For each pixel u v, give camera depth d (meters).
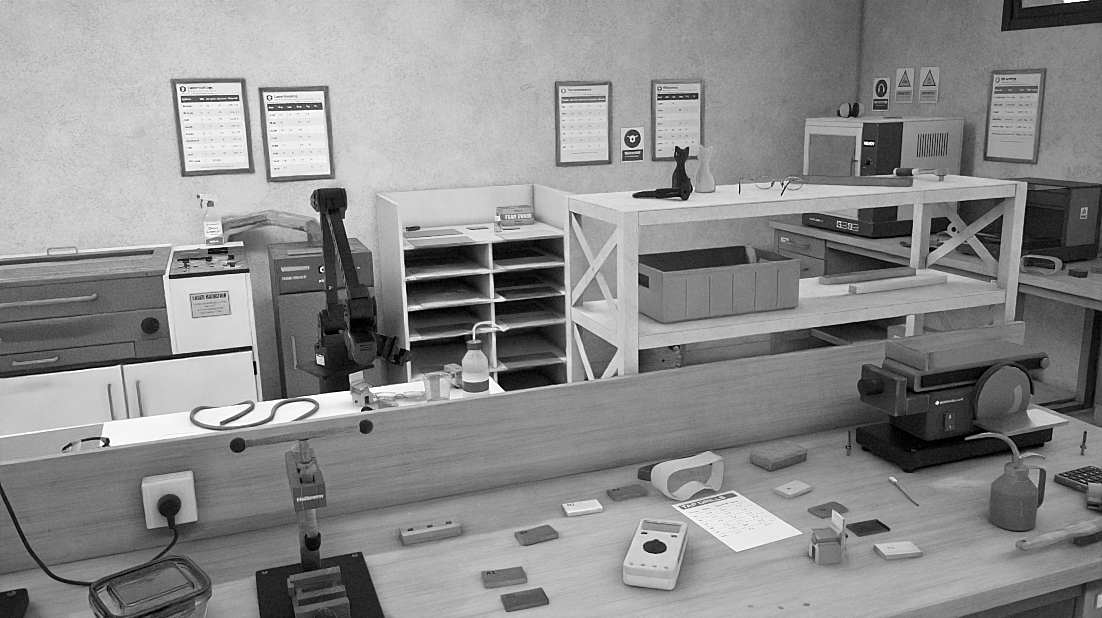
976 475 1.883
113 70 4.297
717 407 2.027
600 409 1.924
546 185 5.171
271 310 4.784
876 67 5.594
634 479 1.904
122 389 3.783
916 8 5.233
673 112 5.346
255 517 1.714
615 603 1.444
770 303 2.124
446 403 1.800
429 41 4.777
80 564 1.607
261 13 4.468
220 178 4.561
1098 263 4.039
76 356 3.696
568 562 1.573
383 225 4.674
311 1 4.536
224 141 4.527
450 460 1.828
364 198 4.830
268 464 1.701
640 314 2.139
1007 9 4.641
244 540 1.680
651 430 1.979
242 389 3.955
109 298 3.693
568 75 5.081
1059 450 2.001
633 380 1.937
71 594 1.509
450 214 4.964
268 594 1.460
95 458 1.592
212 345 3.872
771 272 2.107
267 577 1.512
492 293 4.530
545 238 4.557
